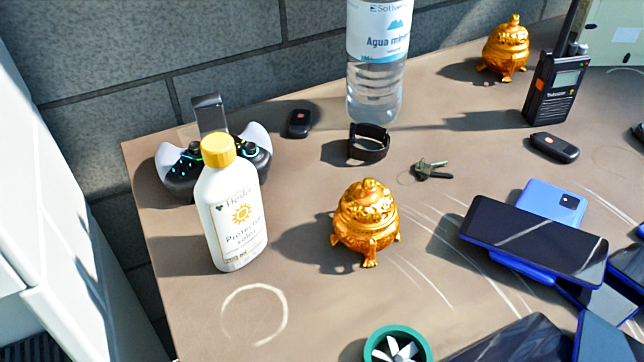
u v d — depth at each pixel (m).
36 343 0.585
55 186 0.582
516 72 0.824
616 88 0.780
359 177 0.645
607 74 0.811
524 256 0.503
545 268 0.495
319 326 0.487
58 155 0.664
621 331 0.454
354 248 0.524
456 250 0.552
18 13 0.596
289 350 0.469
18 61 0.630
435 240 0.563
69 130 0.720
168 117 0.781
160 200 0.623
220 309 0.504
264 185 0.639
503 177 0.637
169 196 0.628
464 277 0.525
